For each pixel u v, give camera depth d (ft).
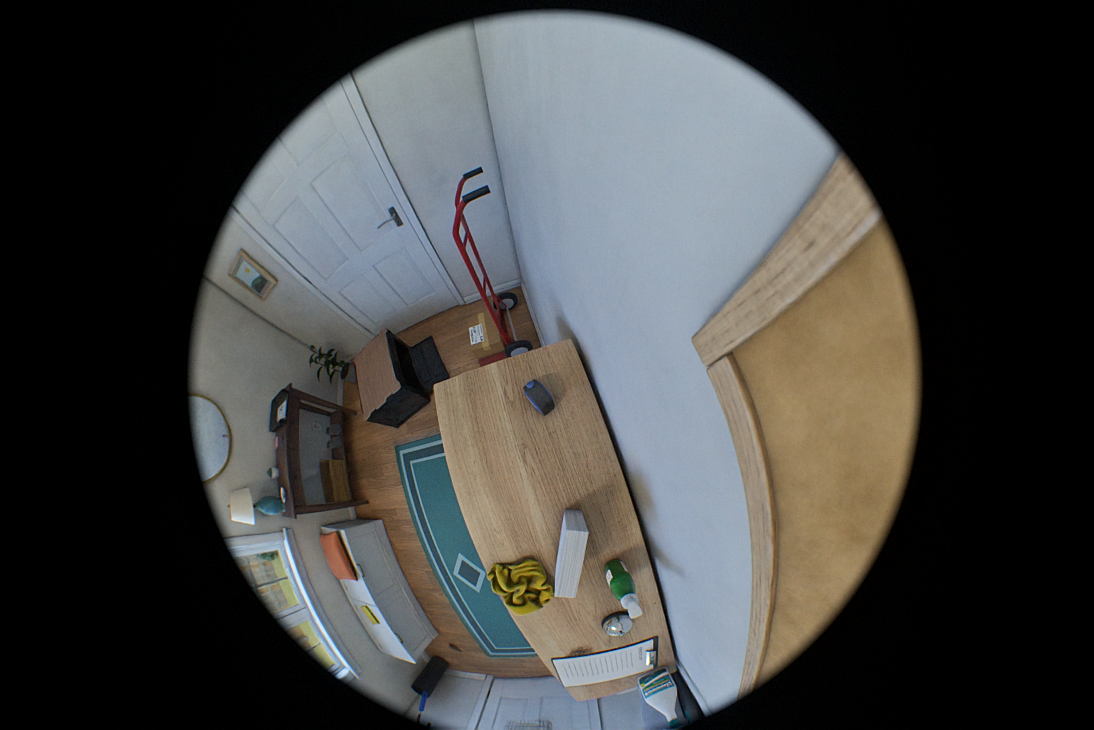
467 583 3.163
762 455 0.232
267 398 1.675
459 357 5.001
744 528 0.312
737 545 0.327
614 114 0.233
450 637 2.325
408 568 3.161
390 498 3.831
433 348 5.053
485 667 1.860
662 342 0.595
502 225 3.714
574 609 0.972
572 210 0.813
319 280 2.310
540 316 3.927
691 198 0.255
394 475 4.043
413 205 2.393
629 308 0.725
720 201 0.199
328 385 4.194
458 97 0.849
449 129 1.345
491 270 4.852
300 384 2.954
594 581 1.068
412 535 3.539
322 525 2.178
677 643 0.626
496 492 1.322
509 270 5.074
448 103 0.889
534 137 0.705
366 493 3.809
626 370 0.944
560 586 0.772
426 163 1.757
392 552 3.241
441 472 4.101
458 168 2.125
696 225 0.286
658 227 0.396
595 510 1.268
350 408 4.623
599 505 1.278
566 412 1.494
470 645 2.270
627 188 0.409
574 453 1.402
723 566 0.370
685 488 0.635
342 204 1.453
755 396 0.256
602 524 1.230
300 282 1.926
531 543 1.195
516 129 0.858
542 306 3.160
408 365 4.969
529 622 0.920
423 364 4.812
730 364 0.288
